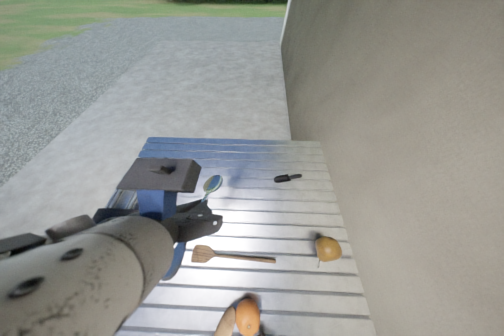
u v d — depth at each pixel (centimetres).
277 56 259.4
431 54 33.4
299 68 139.2
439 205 29.9
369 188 47.6
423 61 34.9
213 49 277.6
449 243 28.0
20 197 116.5
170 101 186.6
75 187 121.1
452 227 27.8
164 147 54.2
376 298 42.1
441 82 31.2
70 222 8.4
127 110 176.9
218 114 172.1
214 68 235.4
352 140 57.5
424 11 35.6
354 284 32.3
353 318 29.5
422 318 31.2
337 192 64.5
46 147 145.1
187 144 55.1
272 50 273.9
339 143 65.9
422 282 31.7
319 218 40.1
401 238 36.7
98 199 115.3
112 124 163.2
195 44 291.8
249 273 33.4
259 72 227.5
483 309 23.5
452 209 28.0
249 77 219.2
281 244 36.6
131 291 6.2
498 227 22.7
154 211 11.9
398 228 37.6
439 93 31.4
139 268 6.9
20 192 118.8
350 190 56.4
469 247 25.5
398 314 36.0
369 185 47.7
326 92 81.9
